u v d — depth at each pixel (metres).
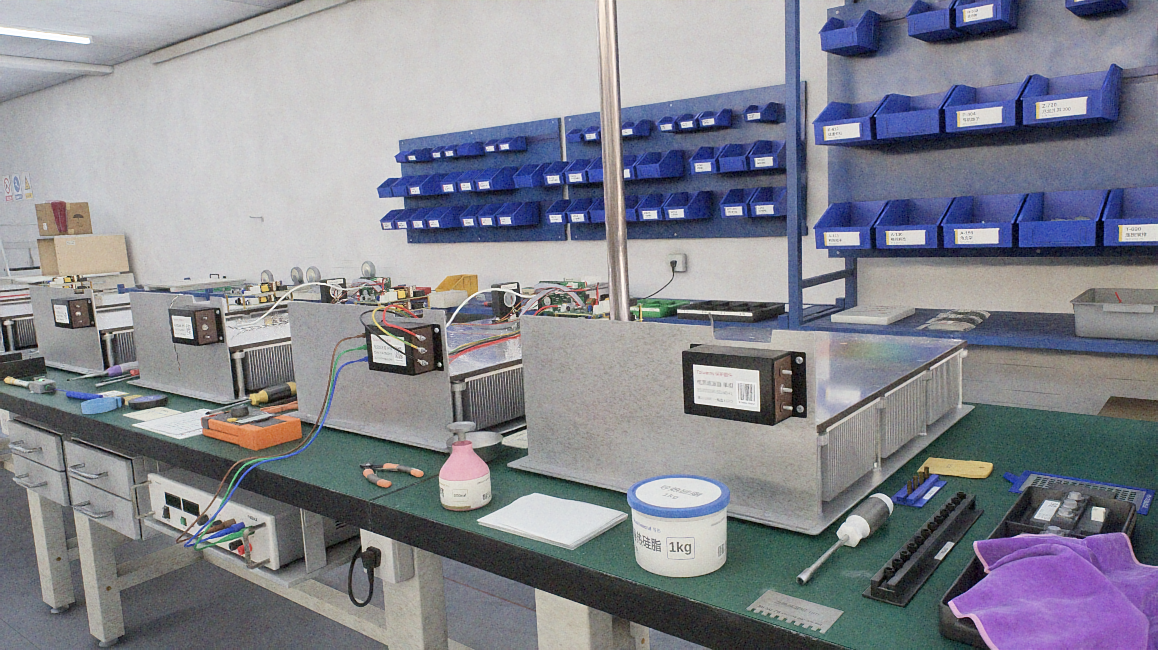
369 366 1.356
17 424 2.060
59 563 2.585
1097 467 1.107
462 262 5.082
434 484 1.174
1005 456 1.168
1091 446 1.194
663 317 3.449
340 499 1.164
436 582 1.401
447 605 2.503
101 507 1.787
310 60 5.761
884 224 2.800
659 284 4.172
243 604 2.591
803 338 0.912
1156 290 2.701
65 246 7.545
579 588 0.890
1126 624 0.642
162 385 1.956
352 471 1.255
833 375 1.169
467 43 4.779
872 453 1.078
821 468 0.973
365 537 1.374
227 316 2.440
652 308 3.451
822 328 2.989
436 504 1.093
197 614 2.544
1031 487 0.967
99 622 2.353
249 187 6.515
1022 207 2.588
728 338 1.523
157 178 7.470
